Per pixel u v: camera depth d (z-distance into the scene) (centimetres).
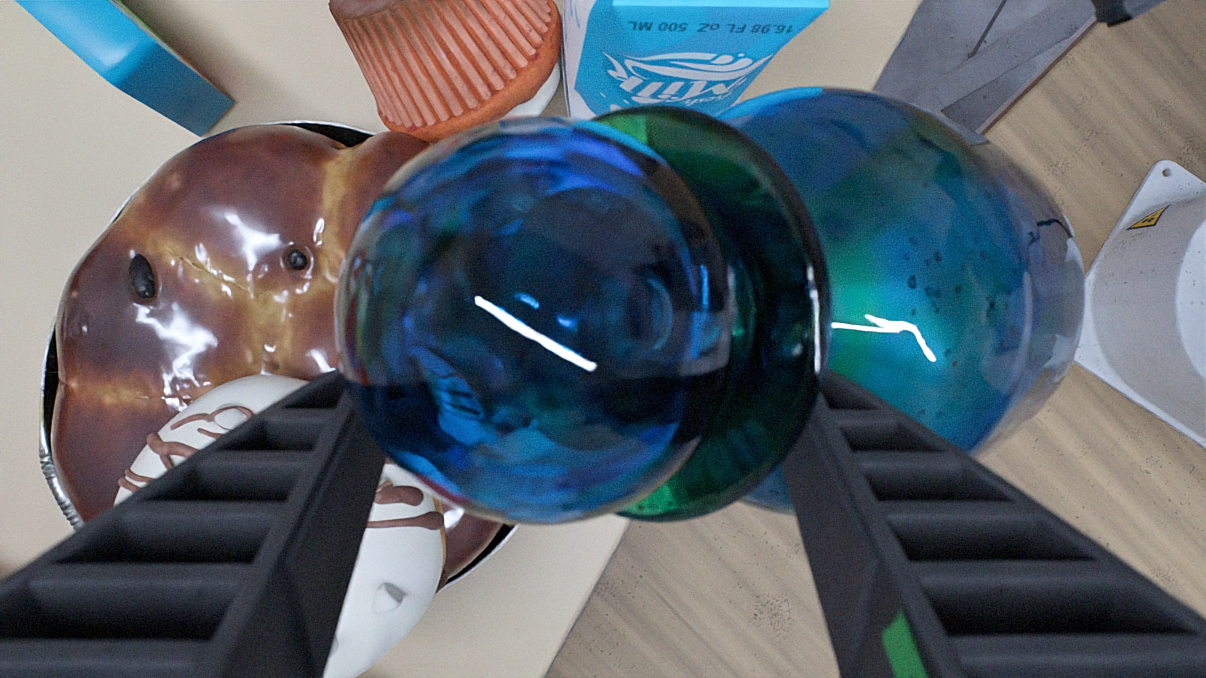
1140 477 52.3
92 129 34.3
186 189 28.5
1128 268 48.6
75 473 28.5
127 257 28.2
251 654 7.9
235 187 28.4
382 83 29.9
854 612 9.4
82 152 34.2
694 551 50.3
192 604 8.5
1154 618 8.3
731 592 50.5
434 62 28.6
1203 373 44.7
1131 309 47.9
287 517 9.2
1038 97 51.8
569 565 35.8
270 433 11.2
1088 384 52.1
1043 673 7.7
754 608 50.6
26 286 34.1
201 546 9.4
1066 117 51.9
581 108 31.2
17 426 34.1
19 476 34.1
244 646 7.8
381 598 24.7
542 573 35.7
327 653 9.9
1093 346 51.5
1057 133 51.9
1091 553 8.9
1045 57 112.2
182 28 34.5
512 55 29.3
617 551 49.9
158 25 34.4
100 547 9.1
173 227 28.3
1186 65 52.5
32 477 34.1
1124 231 51.0
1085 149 52.0
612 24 22.1
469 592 35.5
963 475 10.4
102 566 8.5
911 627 8.0
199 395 28.3
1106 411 52.2
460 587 35.4
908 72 110.8
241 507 9.4
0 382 34.0
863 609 9.2
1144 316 47.0
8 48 34.0
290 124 31.3
